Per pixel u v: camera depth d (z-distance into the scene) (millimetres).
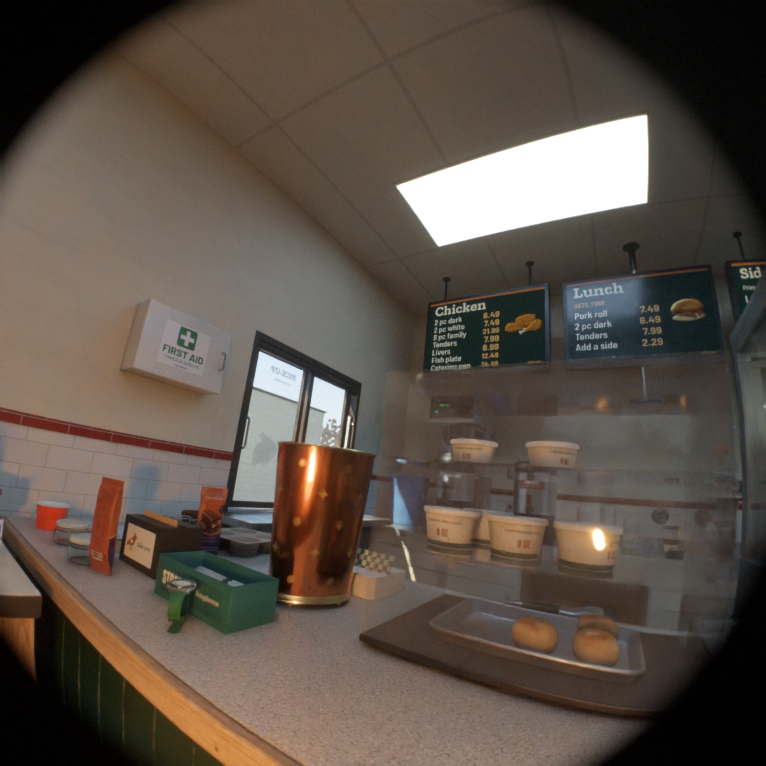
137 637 488
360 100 1499
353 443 2614
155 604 624
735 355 726
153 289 1470
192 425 1606
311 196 2121
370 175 1919
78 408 1229
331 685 450
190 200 1606
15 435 1060
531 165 1697
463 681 492
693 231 1892
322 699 415
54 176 1136
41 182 1101
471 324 2569
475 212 2074
